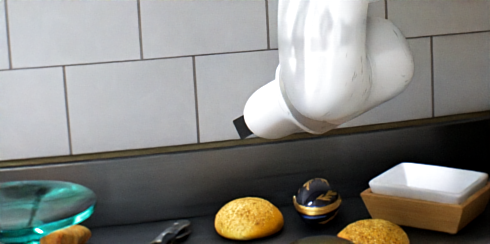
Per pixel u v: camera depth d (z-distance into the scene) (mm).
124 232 948
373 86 700
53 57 953
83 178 957
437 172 982
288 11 688
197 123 1002
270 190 1016
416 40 1068
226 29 1003
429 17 1070
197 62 997
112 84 973
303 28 679
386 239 823
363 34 678
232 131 1014
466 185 958
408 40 1065
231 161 1001
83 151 969
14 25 939
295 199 955
